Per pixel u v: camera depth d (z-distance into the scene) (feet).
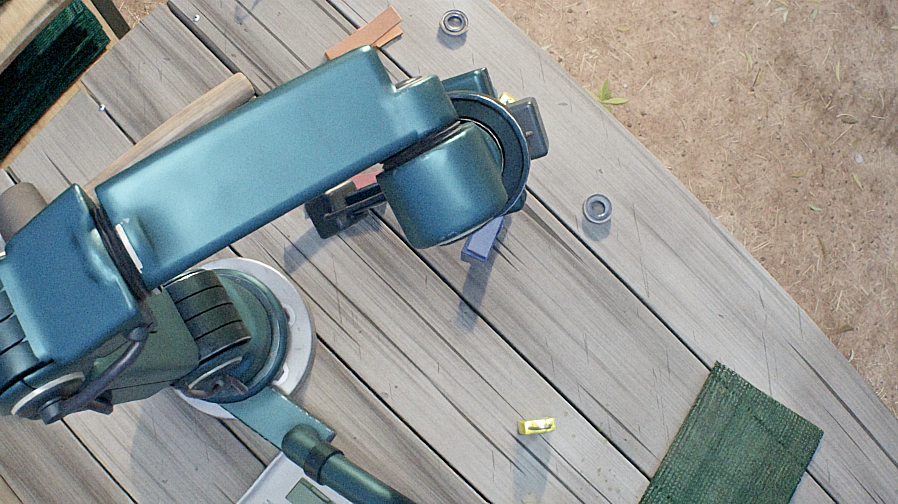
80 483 2.263
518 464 2.404
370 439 2.375
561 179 2.555
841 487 2.484
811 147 5.739
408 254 2.473
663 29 5.765
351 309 2.432
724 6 5.857
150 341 1.290
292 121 0.963
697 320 2.526
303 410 2.089
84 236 0.883
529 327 2.471
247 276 2.091
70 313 0.891
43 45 4.167
